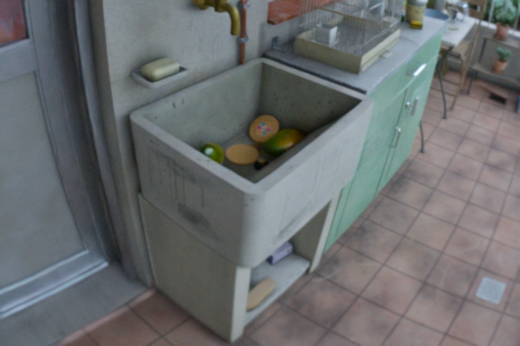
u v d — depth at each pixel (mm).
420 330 1069
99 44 930
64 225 1228
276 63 1297
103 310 1176
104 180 1109
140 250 1206
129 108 1012
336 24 1564
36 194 1115
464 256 1386
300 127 1270
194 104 1128
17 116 1011
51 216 1177
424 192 1823
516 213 1573
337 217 1389
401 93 1472
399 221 1649
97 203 1273
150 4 968
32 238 1133
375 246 1518
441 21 1767
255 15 1285
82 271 1324
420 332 1060
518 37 2743
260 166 1175
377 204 1771
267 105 1342
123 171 1057
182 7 1048
